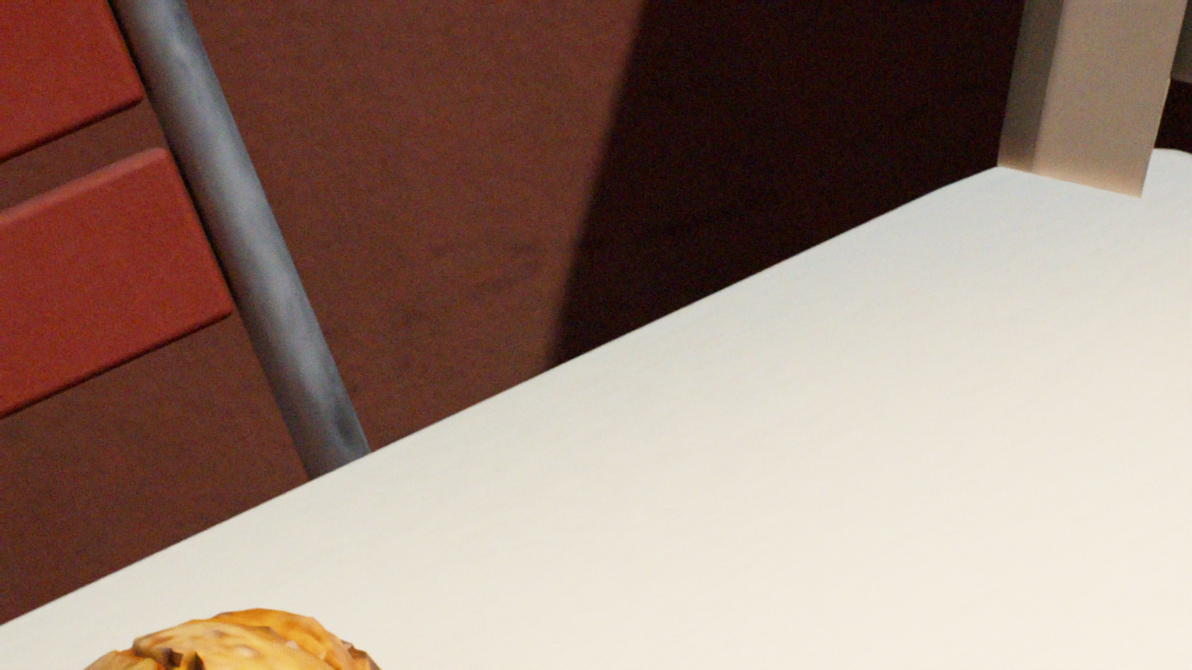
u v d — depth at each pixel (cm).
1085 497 45.1
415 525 50.4
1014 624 42.7
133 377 156.3
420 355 161.9
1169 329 48.8
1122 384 47.7
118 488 158.1
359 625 48.0
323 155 156.0
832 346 51.7
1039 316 50.5
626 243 164.1
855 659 43.0
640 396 52.1
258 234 92.2
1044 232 53.2
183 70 90.8
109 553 159.2
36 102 89.8
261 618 43.0
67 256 90.8
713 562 46.5
